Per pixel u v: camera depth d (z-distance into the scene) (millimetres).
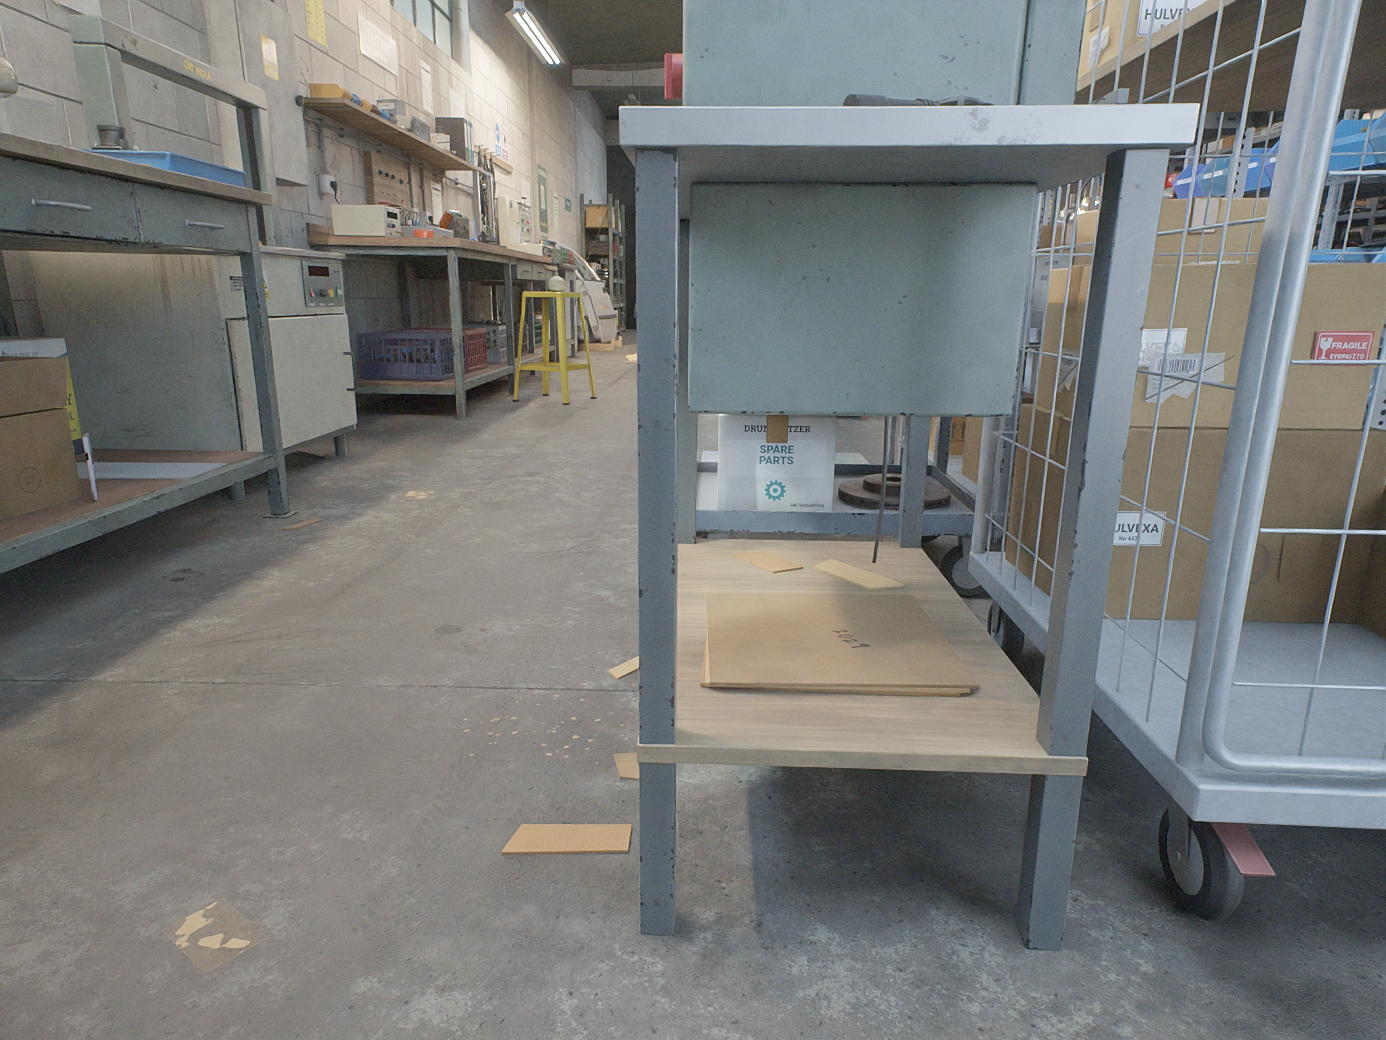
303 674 1543
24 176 1641
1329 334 1199
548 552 2273
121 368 2676
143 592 1952
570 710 1417
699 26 936
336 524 2524
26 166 1646
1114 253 744
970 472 2619
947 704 964
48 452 1913
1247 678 1103
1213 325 1209
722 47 940
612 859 1048
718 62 944
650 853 903
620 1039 800
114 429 2724
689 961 892
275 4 3770
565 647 1667
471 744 1309
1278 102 1348
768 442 1938
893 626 1147
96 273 2609
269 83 3719
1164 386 1229
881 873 1029
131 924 944
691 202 953
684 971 879
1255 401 798
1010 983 871
